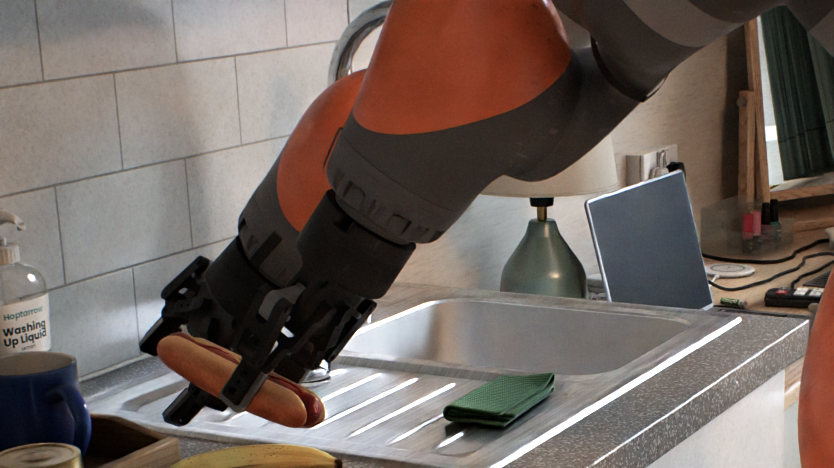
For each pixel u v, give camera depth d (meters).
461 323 2.059
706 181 3.216
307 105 2.032
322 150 1.375
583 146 1.204
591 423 1.559
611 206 2.360
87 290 1.729
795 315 2.529
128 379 1.736
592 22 1.057
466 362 2.068
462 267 2.425
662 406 1.608
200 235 1.880
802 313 2.600
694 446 1.723
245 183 1.942
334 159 1.197
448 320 2.055
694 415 1.644
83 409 1.354
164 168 1.814
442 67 1.131
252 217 1.428
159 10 1.778
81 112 1.692
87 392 1.692
